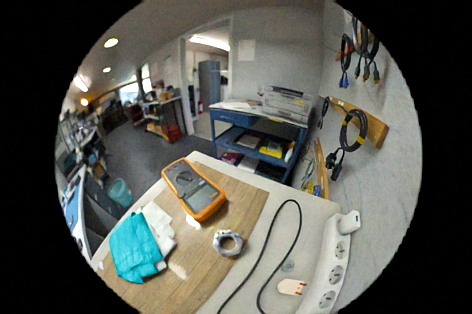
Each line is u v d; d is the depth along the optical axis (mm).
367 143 158
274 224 195
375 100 106
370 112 138
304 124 740
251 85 1161
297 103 673
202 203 191
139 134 2469
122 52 538
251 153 1124
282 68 879
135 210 181
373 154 129
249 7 422
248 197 245
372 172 124
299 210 211
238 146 1186
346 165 254
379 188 89
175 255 130
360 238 84
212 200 197
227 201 235
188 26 747
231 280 108
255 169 1391
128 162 1541
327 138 491
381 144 100
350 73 209
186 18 516
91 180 412
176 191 204
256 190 260
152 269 80
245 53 920
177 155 1754
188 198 197
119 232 100
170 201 221
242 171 309
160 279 79
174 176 235
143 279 62
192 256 136
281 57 801
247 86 1190
